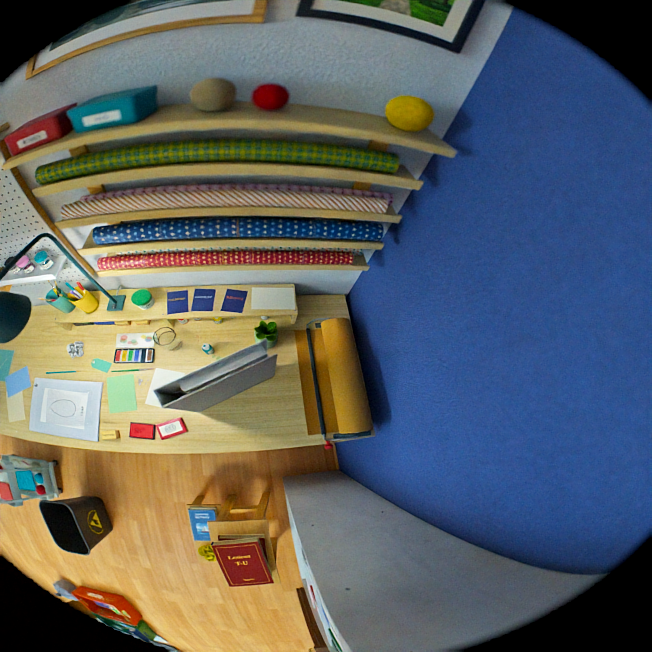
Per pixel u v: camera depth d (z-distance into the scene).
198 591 0.776
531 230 0.298
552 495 0.229
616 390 0.185
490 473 0.362
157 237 0.524
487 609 0.108
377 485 0.839
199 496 1.137
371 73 0.291
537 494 0.255
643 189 0.122
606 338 0.206
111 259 0.576
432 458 0.540
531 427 0.302
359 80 0.306
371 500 0.771
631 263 0.166
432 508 0.506
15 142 0.173
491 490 0.348
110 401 0.711
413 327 0.635
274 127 0.291
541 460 0.270
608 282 0.200
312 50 0.243
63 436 0.601
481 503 0.362
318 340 0.953
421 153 0.472
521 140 0.262
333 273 0.940
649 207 0.123
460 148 0.391
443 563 0.296
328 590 0.264
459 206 0.435
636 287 0.164
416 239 0.593
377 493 0.834
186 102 0.308
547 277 0.285
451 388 0.495
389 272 0.742
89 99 0.210
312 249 0.713
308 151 0.386
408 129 0.336
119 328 0.842
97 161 0.311
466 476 0.420
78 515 0.699
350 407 0.741
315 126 0.296
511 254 0.341
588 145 0.166
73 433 0.617
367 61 0.266
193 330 0.893
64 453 1.068
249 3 0.123
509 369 0.356
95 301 0.749
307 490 0.991
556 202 0.247
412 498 0.602
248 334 0.922
